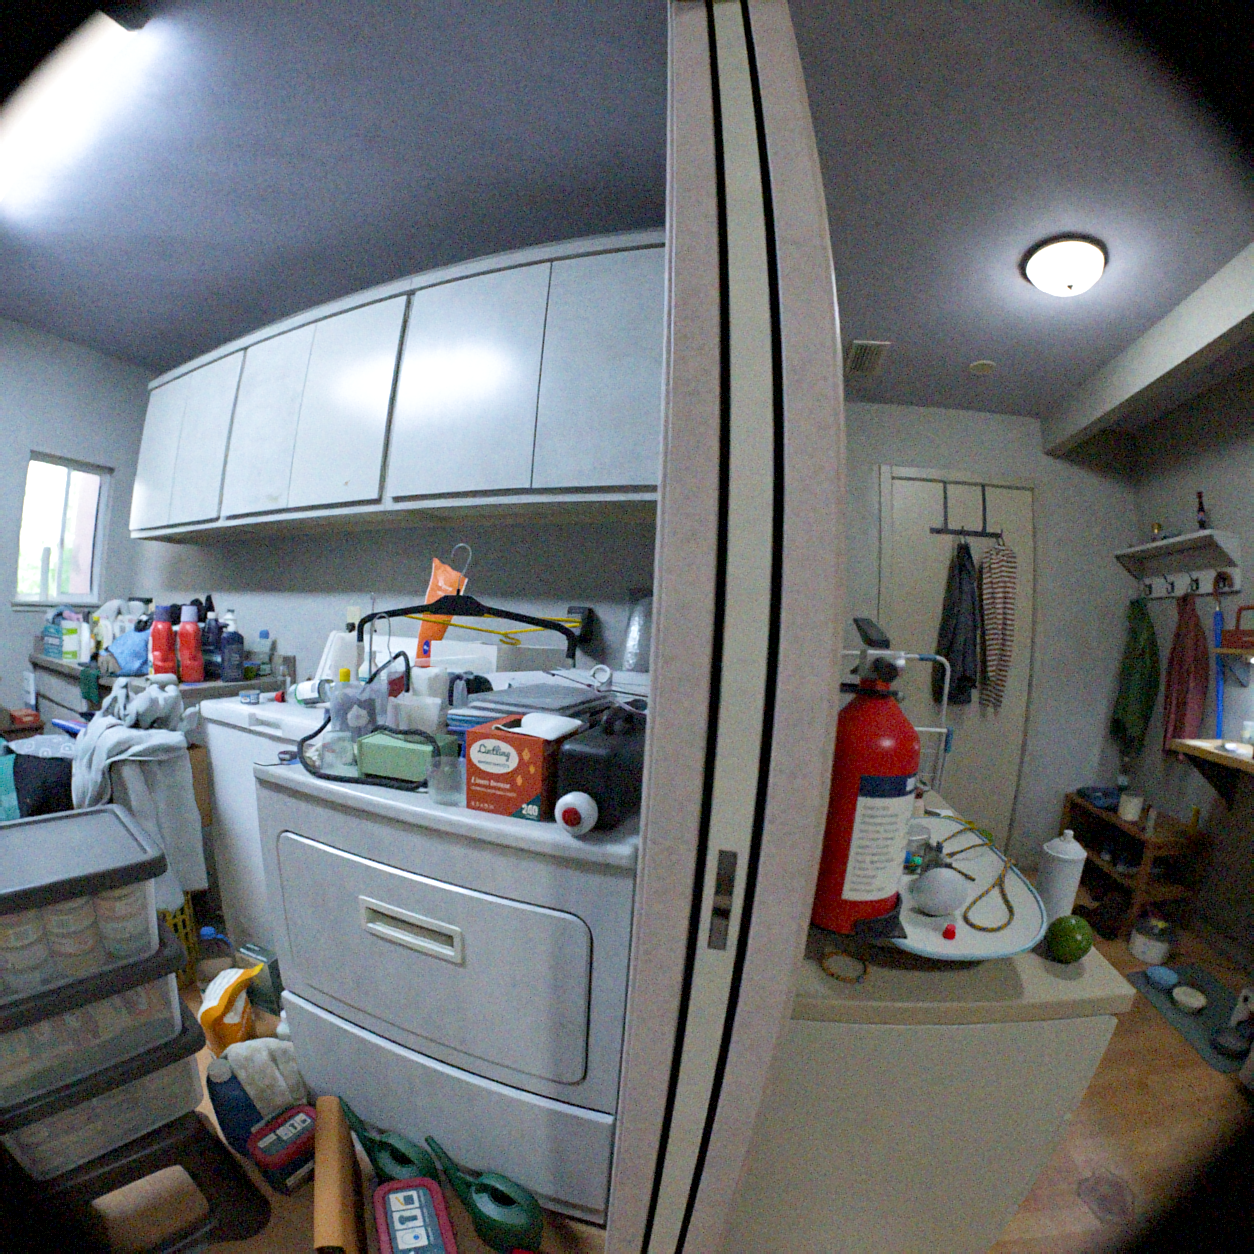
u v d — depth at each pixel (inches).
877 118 32.69
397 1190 24.52
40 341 67.50
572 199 59.93
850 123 34.09
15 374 64.10
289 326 67.31
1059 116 25.25
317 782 31.67
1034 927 18.79
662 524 17.47
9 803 40.65
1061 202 34.90
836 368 15.80
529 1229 24.16
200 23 23.93
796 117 15.46
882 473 96.69
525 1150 27.87
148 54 24.87
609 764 27.54
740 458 16.56
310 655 81.66
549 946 27.34
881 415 96.76
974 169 35.19
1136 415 72.92
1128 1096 29.43
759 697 16.49
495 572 71.94
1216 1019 33.53
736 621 16.67
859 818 18.20
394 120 43.41
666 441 17.40
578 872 26.94
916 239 48.28
